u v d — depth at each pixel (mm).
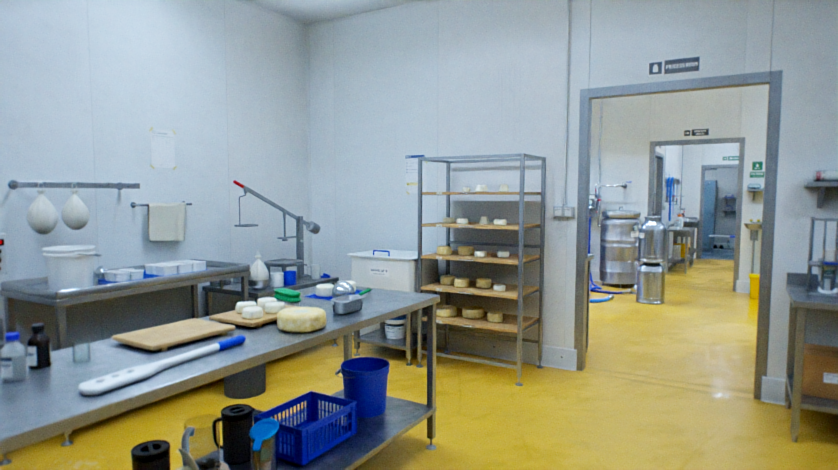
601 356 4950
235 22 4982
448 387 4155
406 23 5168
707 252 13815
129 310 4232
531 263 4704
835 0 3547
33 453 3096
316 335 2217
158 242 4417
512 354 4829
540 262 4560
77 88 3839
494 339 4911
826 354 3309
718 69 3904
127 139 4162
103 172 4018
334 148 5703
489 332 4947
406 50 5187
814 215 3679
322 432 2565
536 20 4541
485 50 4786
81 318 3926
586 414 3646
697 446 3183
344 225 5703
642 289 7342
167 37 4411
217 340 2136
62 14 3736
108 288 3349
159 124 4383
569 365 4577
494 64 4753
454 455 3073
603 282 8848
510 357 4840
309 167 5885
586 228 4471
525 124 4648
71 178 3829
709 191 14159
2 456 3060
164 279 3671
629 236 8431
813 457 3051
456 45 4923
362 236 5595
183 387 1693
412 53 5157
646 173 8779
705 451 3122
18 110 3535
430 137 5119
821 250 3672
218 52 4838
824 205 3648
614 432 3370
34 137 3621
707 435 3329
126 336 2078
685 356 4951
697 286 8714
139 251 4282
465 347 5061
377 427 2868
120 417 3595
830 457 3051
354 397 2988
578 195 4460
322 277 5202
